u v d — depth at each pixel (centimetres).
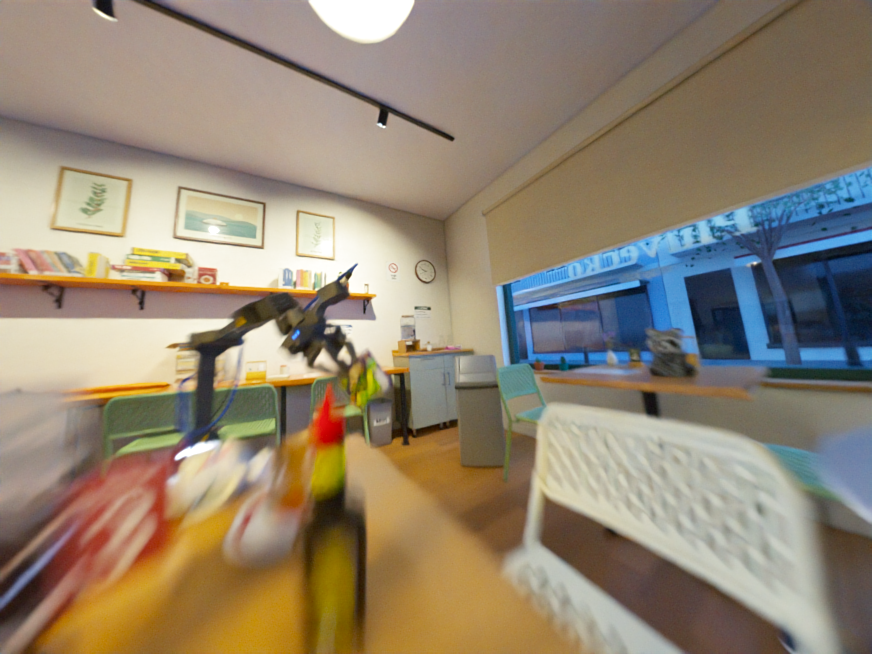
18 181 169.0
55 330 169.1
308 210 275.5
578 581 46.8
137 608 16.6
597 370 132.6
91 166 190.0
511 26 143.3
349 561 14.6
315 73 162.3
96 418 173.4
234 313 46.8
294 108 185.6
